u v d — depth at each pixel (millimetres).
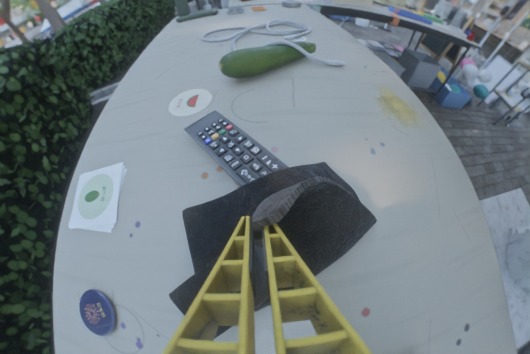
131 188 203
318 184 118
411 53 1024
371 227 146
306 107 242
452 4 676
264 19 463
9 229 255
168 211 186
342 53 323
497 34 1642
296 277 60
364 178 187
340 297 135
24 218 310
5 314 169
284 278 62
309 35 376
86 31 515
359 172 191
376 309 124
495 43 1791
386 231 158
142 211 188
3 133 254
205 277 142
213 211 178
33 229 334
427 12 845
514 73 797
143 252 166
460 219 149
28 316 222
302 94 256
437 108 1178
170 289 148
